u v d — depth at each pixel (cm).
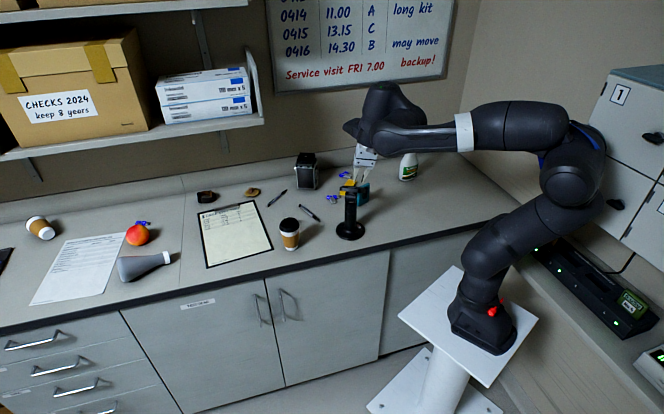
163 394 137.6
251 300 120.7
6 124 99.4
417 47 142.0
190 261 116.3
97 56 90.4
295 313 131.6
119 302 103.1
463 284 107.7
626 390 108.4
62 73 90.5
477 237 93.7
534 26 117.6
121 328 111.1
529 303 144.4
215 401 151.0
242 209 138.3
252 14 119.8
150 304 108.8
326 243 122.3
